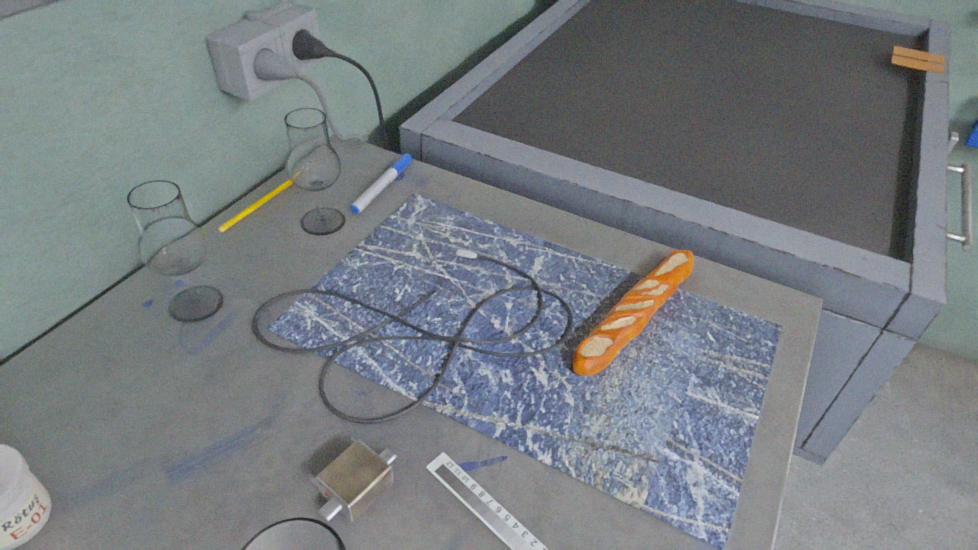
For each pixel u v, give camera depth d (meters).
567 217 0.899
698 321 0.760
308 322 0.731
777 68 1.287
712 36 1.390
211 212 0.904
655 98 1.175
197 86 0.808
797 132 1.106
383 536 0.558
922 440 1.733
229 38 0.790
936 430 1.759
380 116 0.949
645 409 0.665
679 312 0.769
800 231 0.866
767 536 0.575
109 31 0.686
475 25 1.407
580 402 0.667
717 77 1.248
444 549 0.552
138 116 0.750
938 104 1.148
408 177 0.952
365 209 0.891
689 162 1.023
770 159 1.040
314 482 0.575
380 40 1.116
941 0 1.467
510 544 0.555
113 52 0.697
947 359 1.948
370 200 0.894
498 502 0.585
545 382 0.684
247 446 0.616
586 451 0.625
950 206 1.714
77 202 0.721
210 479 0.590
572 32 1.375
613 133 1.079
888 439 1.730
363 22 1.057
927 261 0.832
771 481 0.614
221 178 0.898
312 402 0.655
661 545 0.564
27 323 0.720
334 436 0.628
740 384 0.694
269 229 0.851
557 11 1.394
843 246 0.847
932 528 1.554
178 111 0.796
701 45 1.354
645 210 0.895
